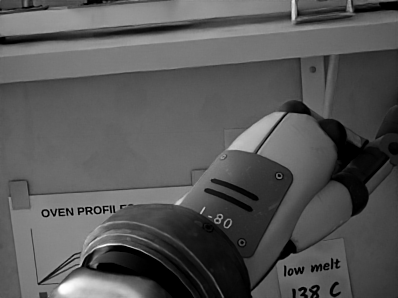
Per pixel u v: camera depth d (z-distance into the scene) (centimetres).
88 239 26.9
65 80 73.8
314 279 78.2
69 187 76.5
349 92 73.4
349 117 74.0
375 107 73.7
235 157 29.5
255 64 73.0
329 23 52.9
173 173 75.9
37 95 74.3
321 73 72.7
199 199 28.5
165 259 24.5
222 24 60.5
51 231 77.5
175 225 25.0
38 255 78.2
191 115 74.4
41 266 78.5
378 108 73.8
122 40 54.8
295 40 50.4
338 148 30.9
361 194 30.8
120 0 60.7
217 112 74.2
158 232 24.8
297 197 28.8
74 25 59.8
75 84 73.9
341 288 78.2
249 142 30.0
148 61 51.0
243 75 73.3
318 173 29.5
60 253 78.1
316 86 73.0
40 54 51.1
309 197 29.2
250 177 28.7
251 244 27.6
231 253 25.7
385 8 60.8
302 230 29.0
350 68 72.9
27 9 60.3
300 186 28.9
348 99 73.6
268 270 28.5
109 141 75.2
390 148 32.0
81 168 76.0
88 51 50.9
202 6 59.2
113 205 76.7
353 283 78.3
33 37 65.0
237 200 28.1
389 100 73.5
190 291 24.2
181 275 24.3
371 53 72.5
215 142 75.0
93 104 74.3
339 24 51.6
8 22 59.8
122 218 25.7
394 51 72.4
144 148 75.3
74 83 73.9
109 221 26.0
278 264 77.9
